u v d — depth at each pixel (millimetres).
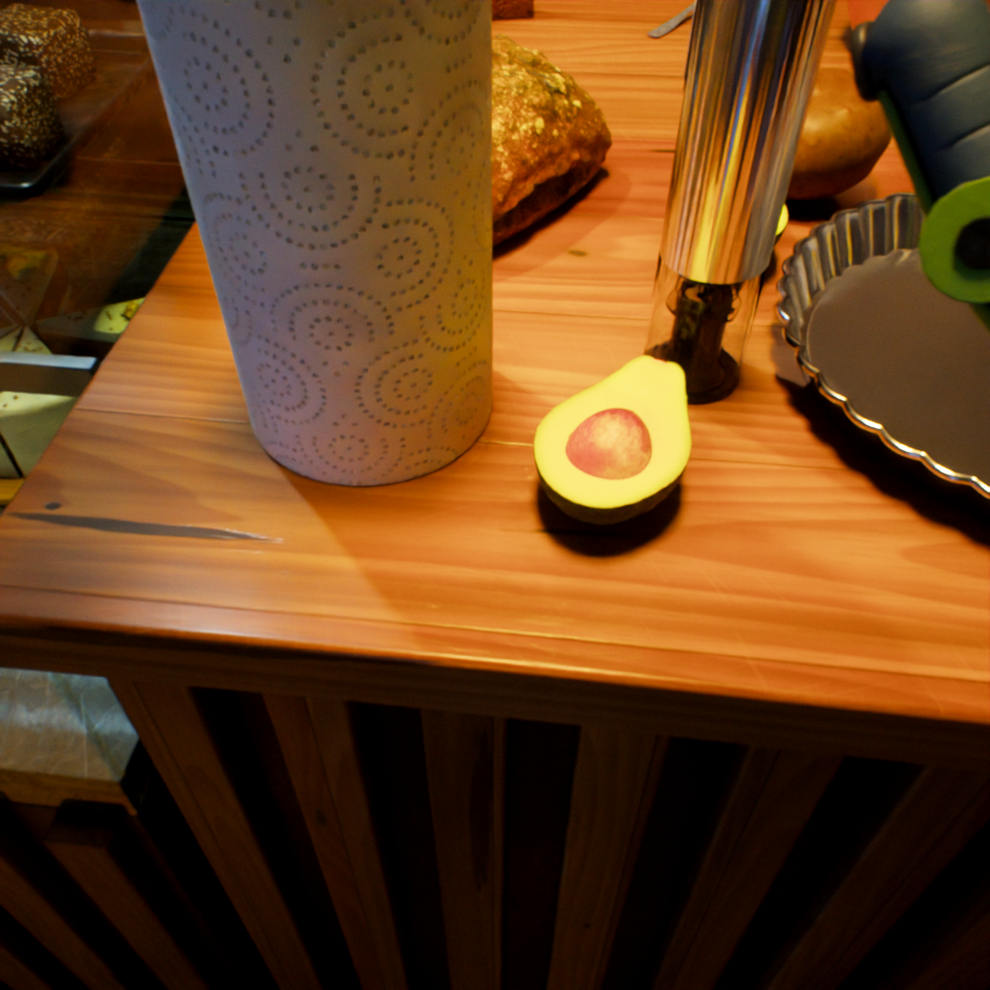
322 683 375
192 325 505
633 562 386
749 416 450
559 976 712
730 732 363
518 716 375
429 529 400
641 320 506
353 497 414
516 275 539
